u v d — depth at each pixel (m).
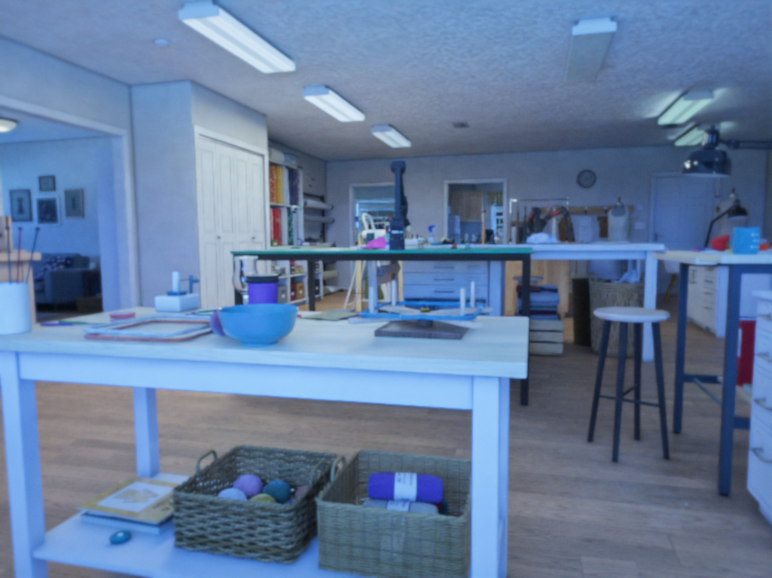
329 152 9.806
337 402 3.272
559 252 4.404
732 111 6.900
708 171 2.162
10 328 1.314
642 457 2.409
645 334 4.277
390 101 6.275
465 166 10.140
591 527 1.825
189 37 4.276
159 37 4.271
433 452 2.485
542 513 1.922
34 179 8.553
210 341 1.204
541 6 3.761
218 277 5.964
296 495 1.547
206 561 1.324
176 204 5.549
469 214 13.650
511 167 9.937
